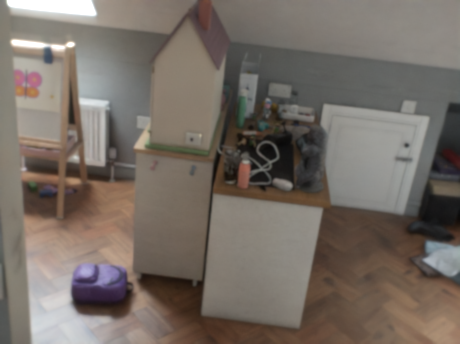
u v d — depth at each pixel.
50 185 3.891
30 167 4.120
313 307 3.015
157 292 2.994
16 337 1.274
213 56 2.539
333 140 3.848
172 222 2.901
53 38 3.723
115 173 4.101
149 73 3.774
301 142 2.874
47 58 3.307
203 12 2.527
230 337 2.745
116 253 3.272
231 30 3.473
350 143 3.847
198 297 2.992
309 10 3.107
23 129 3.429
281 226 2.605
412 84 3.654
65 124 3.400
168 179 2.797
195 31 2.496
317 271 3.316
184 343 2.677
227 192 2.540
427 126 3.769
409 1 2.883
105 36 3.688
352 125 3.791
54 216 3.560
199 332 2.754
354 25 3.205
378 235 3.757
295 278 2.721
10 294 1.208
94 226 3.504
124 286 2.865
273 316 2.830
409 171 3.898
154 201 2.857
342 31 3.295
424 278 3.363
